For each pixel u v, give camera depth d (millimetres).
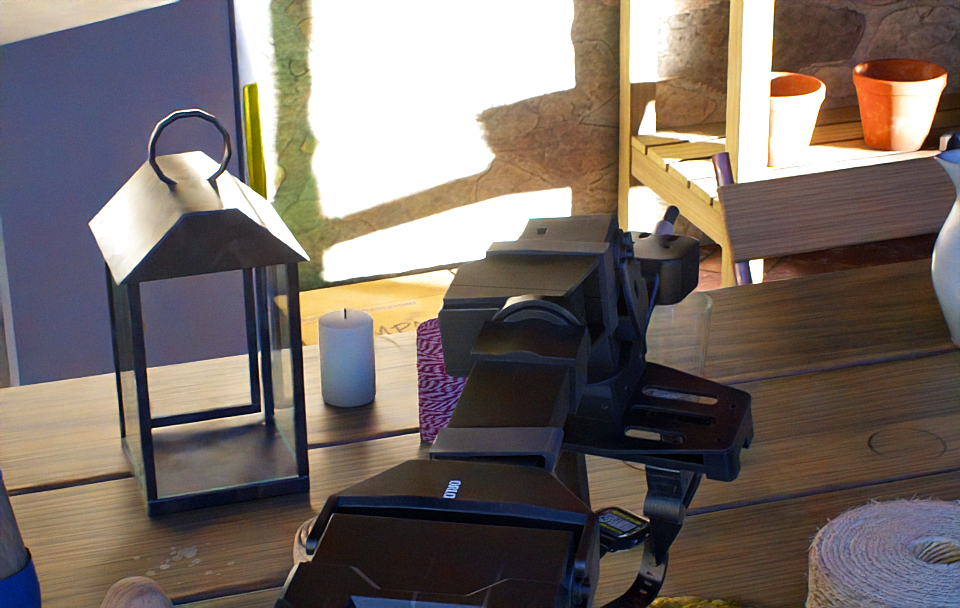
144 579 1112
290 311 1622
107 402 1850
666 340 1955
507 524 771
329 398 1832
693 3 4115
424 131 4047
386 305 3928
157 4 2771
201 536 1620
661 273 1105
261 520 1642
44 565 1584
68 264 2757
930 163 2193
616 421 1076
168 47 2793
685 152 3996
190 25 2813
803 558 1572
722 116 4237
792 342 1946
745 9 3517
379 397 1850
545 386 870
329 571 724
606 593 1529
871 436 1760
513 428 830
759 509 1645
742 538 1602
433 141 4061
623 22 4046
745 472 1704
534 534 747
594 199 4214
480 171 4109
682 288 1114
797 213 2142
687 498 1127
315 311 3907
